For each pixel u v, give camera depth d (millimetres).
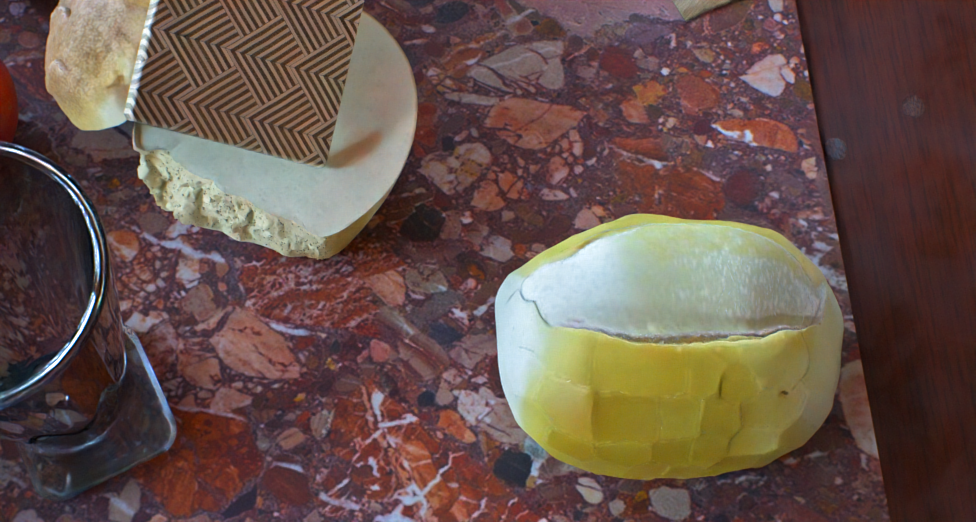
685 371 538
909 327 615
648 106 642
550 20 654
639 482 590
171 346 602
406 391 599
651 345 541
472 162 631
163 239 616
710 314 547
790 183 632
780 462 594
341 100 601
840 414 601
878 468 594
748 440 551
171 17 554
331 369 601
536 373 552
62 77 569
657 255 554
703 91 645
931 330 615
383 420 595
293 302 609
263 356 602
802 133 640
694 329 545
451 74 644
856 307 617
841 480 592
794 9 659
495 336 607
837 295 617
